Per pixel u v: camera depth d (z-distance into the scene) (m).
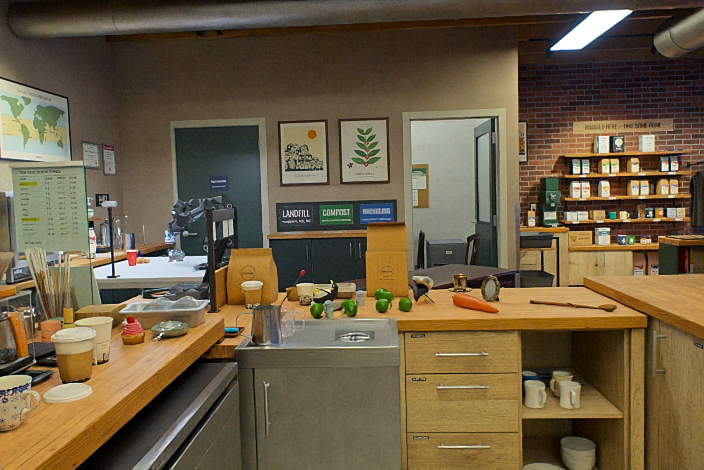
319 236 5.349
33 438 1.000
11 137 4.141
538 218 7.686
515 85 5.642
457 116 5.681
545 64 7.545
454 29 5.639
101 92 5.544
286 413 1.822
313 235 5.351
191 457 1.301
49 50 4.681
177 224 3.844
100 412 1.114
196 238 5.927
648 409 2.200
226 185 5.868
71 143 4.979
